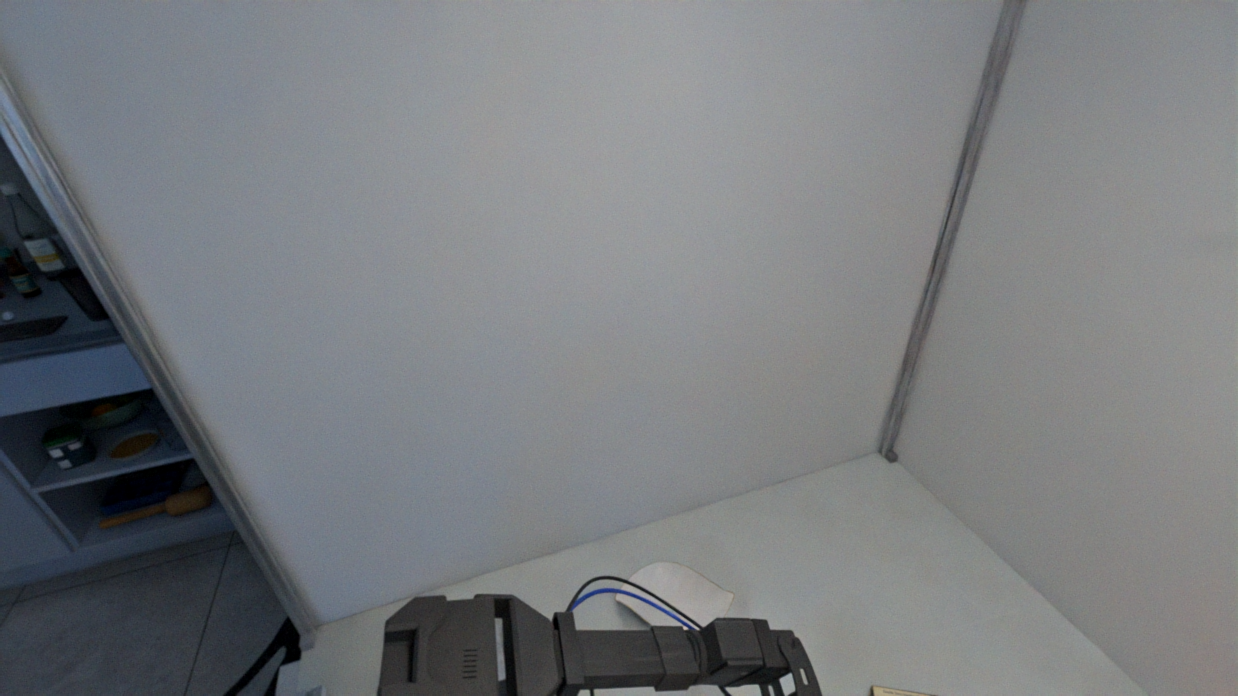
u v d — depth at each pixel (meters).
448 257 0.706
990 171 0.885
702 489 1.107
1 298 1.644
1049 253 0.824
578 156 0.699
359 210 0.644
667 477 1.054
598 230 0.757
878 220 0.916
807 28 0.717
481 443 0.868
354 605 0.946
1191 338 0.682
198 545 1.951
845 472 1.201
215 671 1.583
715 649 0.498
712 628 0.508
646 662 0.489
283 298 0.664
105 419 1.798
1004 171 0.863
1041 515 0.922
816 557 1.026
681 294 0.856
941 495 1.122
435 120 0.625
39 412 1.748
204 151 0.568
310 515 0.827
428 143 0.634
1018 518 0.964
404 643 0.439
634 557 1.037
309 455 0.778
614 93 0.676
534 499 0.965
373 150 0.619
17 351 1.438
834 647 0.887
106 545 1.810
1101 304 0.771
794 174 0.818
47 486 1.660
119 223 0.574
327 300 0.682
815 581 0.985
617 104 0.683
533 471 0.933
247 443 0.738
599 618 0.939
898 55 0.780
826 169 0.833
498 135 0.655
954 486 1.085
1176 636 0.765
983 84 0.846
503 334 0.787
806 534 1.070
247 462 0.752
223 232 0.609
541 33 0.618
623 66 0.664
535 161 0.684
